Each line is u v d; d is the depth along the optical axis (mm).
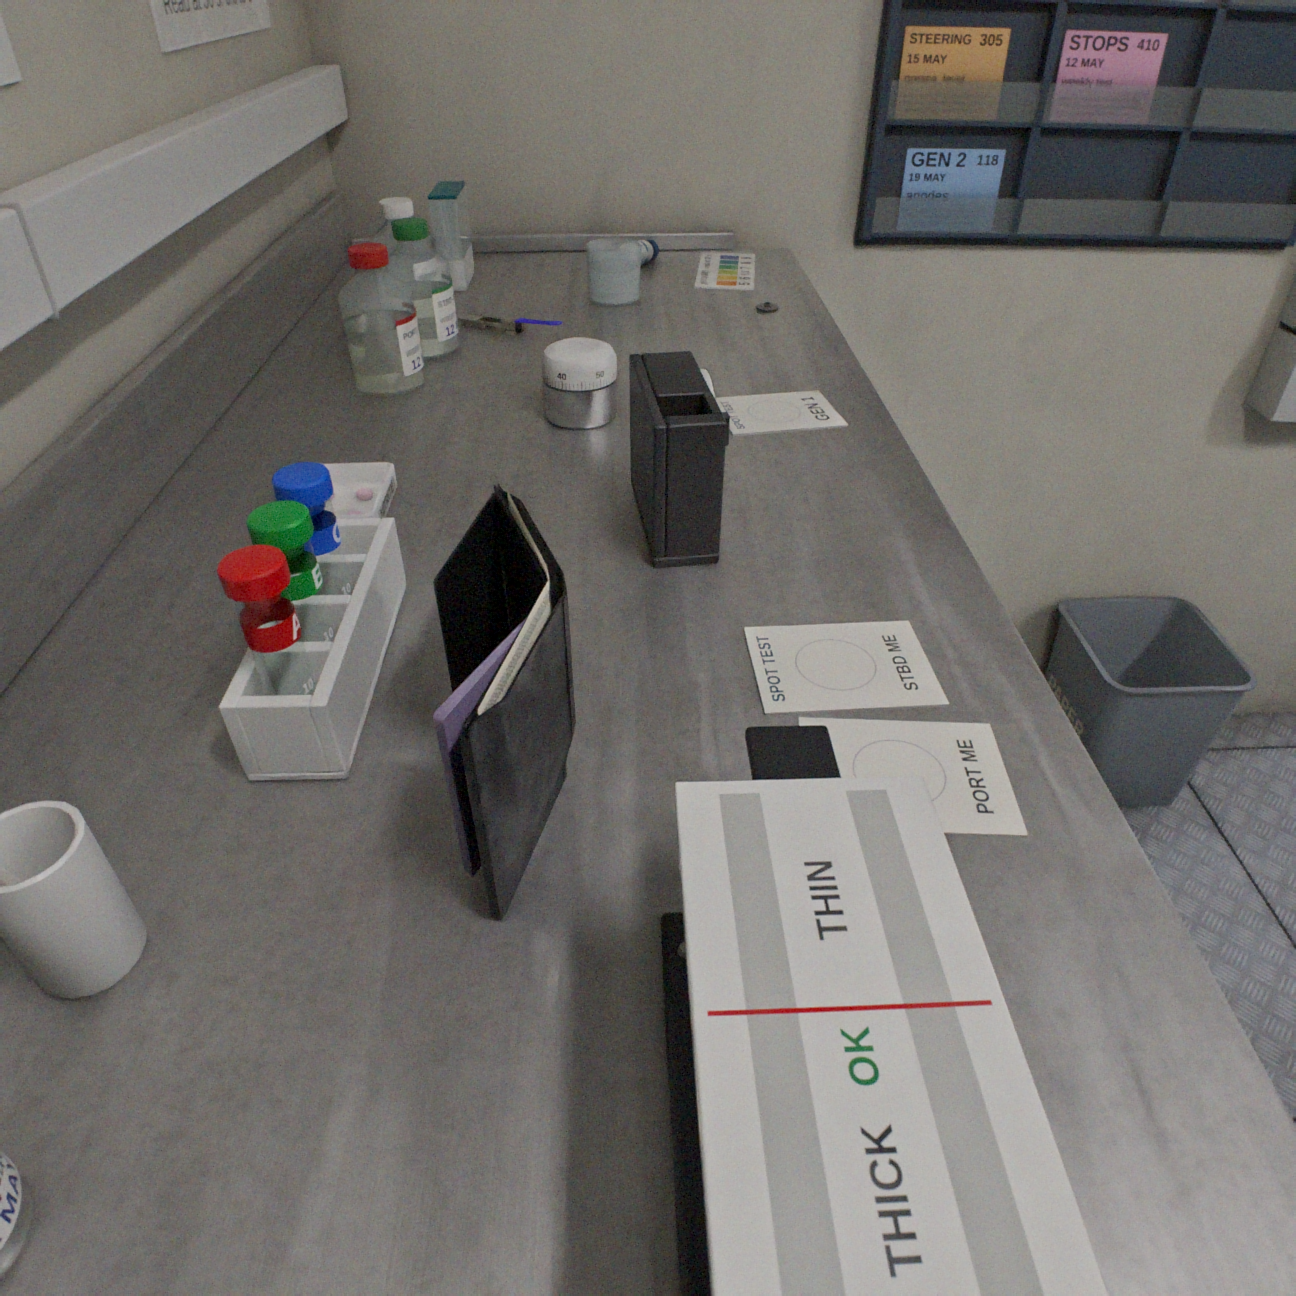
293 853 408
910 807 292
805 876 271
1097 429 1407
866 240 1196
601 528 631
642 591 571
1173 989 353
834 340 925
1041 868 400
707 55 1082
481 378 846
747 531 628
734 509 652
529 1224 289
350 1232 286
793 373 854
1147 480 1466
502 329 940
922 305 1280
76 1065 329
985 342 1316
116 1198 293
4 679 495
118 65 641
